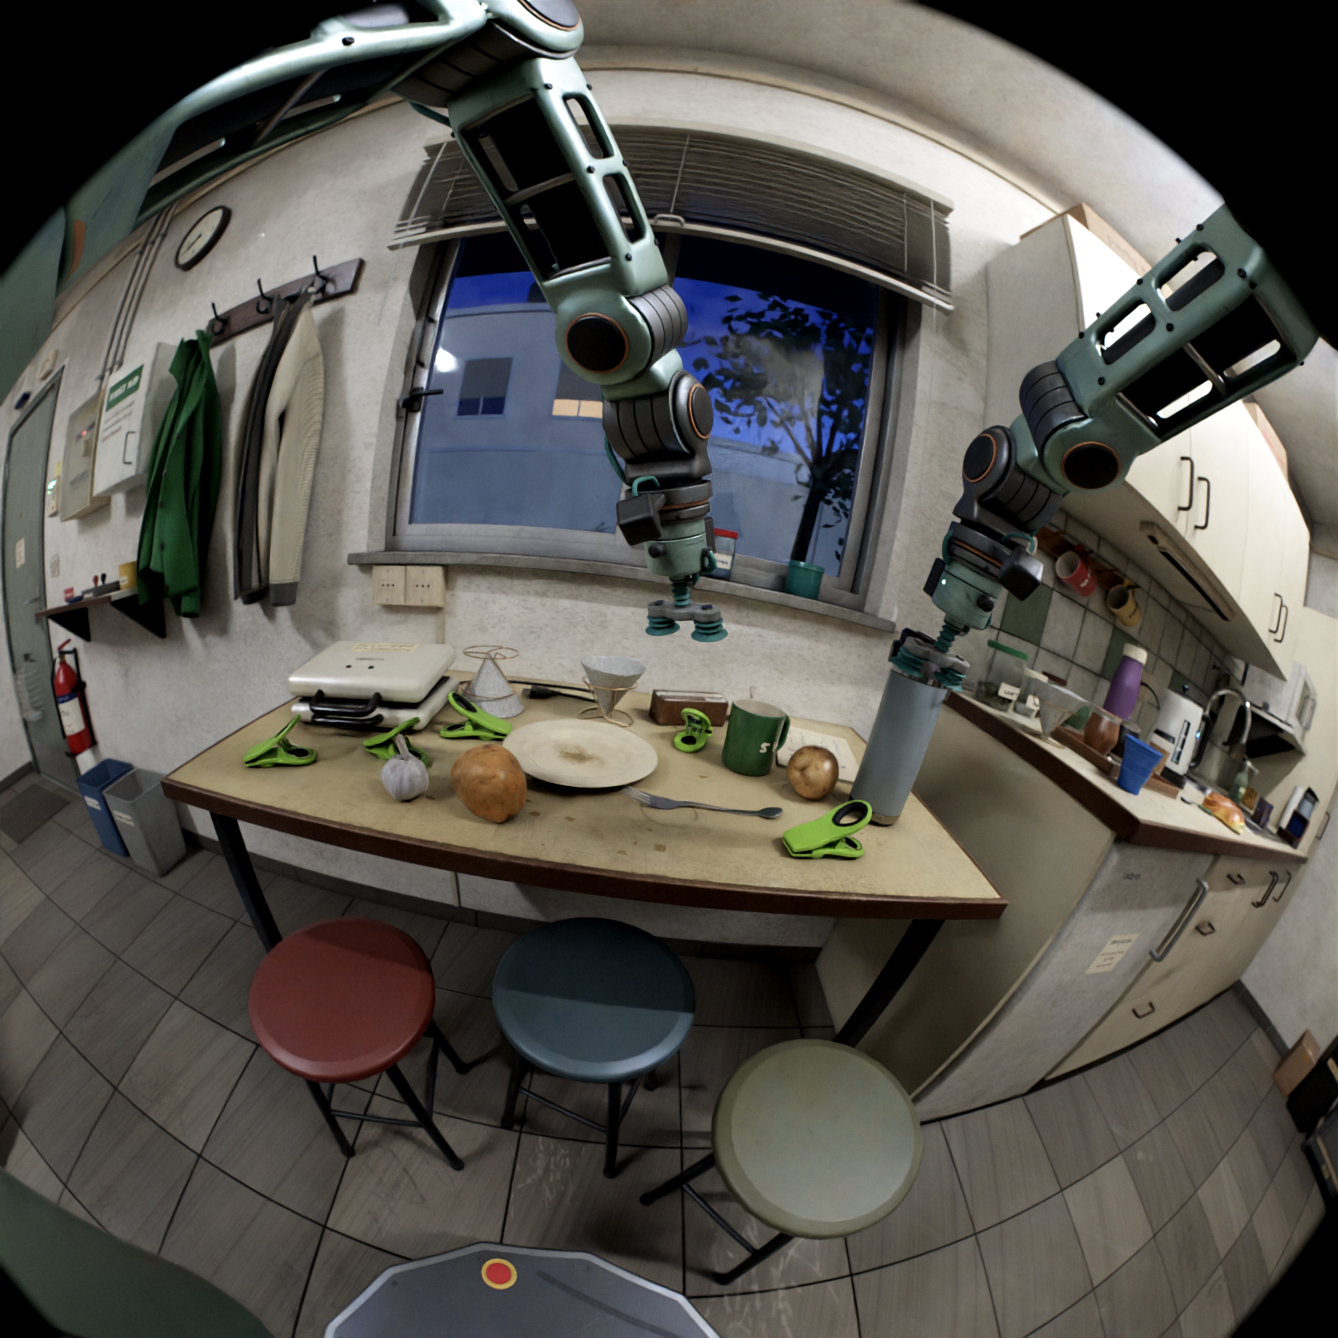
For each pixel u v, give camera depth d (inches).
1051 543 28.22
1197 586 19.36
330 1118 21.04
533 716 29.39
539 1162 27.49
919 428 26.44
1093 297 9.01
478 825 18.02
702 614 14.84
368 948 23.33
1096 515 23.80
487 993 41.83
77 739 35.32
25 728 38.11
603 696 29.09
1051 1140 25.87
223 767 17.87
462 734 24.48
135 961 28.33
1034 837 22.35
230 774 17.49
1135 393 3.70
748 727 24.61
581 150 3.31
